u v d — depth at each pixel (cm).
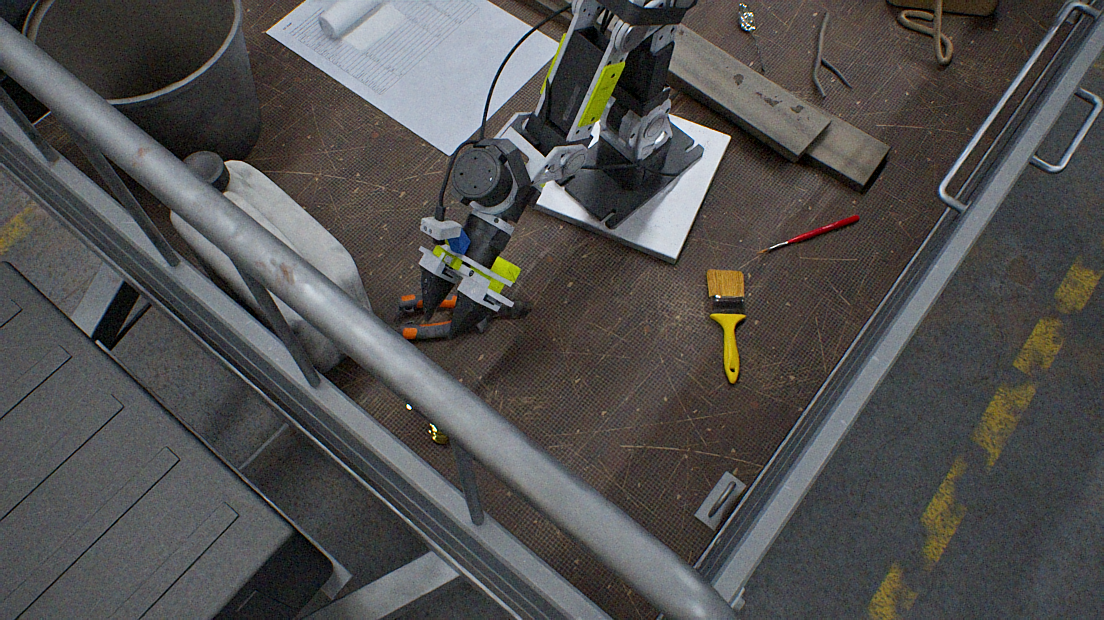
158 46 132.6
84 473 90.0
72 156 132.4
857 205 129.9
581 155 105.1
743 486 109.8
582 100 99.2
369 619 109.3
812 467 78.4
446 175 99.7
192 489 89.3
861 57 143.4
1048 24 147.4
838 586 157.4
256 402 172.4
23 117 86.9
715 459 111.6
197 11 127.9
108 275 131.5
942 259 88.6
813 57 143.2
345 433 83.1
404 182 130.8
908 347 179.5
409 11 146.8
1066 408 173.7
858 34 145.7
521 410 114.4
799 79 141.0
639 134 115.3
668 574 43.7
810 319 121.0
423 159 132.8
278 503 163.2
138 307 181.8
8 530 87.2
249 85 124.9
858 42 144.9
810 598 156.4
